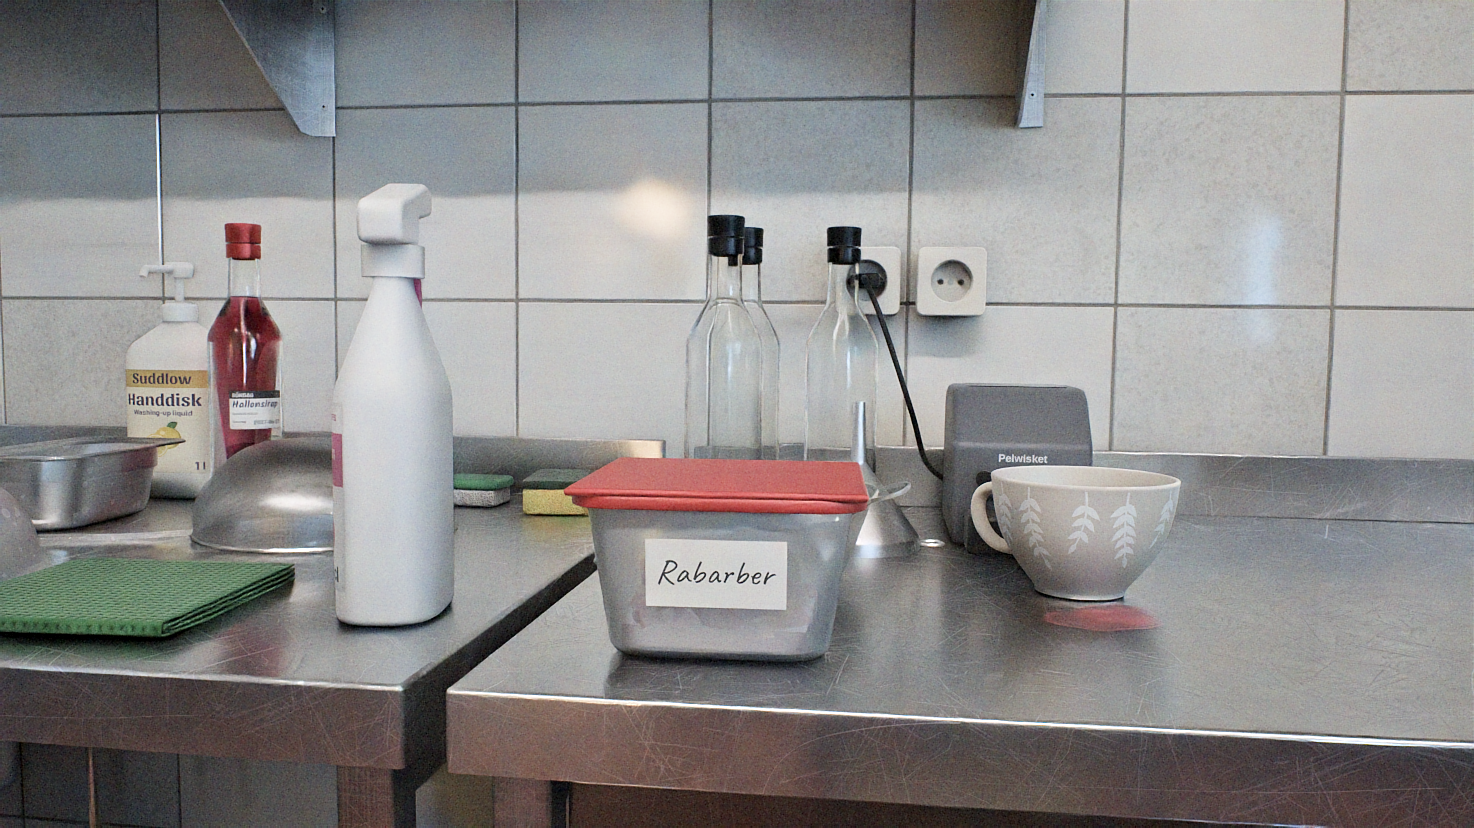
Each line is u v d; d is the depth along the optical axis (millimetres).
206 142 1192
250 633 607
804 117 1107
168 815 1262
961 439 900
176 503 1069
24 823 1291
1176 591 740
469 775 1209
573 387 1160
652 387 1149
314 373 1196
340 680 527
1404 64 1031
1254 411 1073
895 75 1093
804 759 497
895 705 501
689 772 505
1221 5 1048
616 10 1123
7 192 1228
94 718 542
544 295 1156
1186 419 1082
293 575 756
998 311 1097
